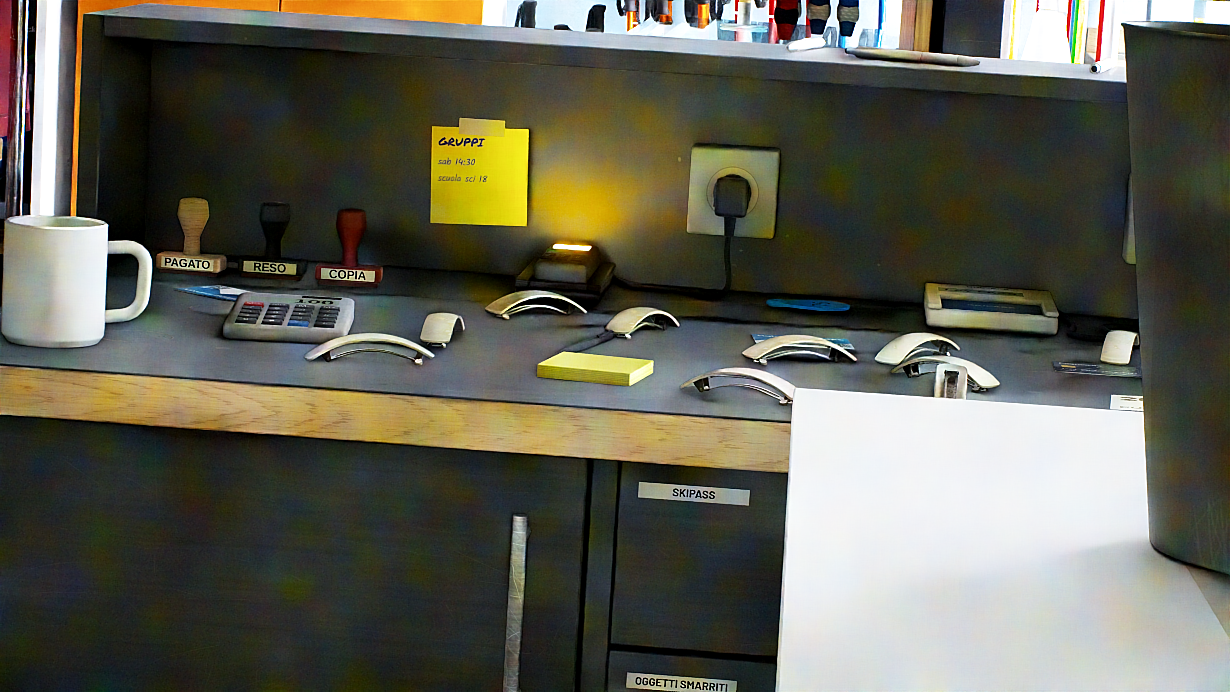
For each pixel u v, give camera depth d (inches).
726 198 117.30
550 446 93.18
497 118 120.42
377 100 120.69
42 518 96.05
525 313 111.19
